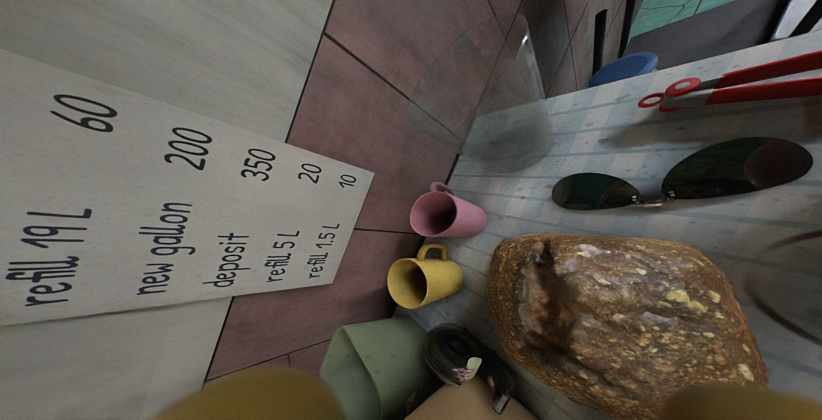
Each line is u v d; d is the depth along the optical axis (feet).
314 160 0.624
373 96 0.695
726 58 0.479
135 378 0.527
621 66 1.037
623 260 0.385
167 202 0.453
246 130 0.499
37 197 0.351
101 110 0.363
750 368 0.286
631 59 1.013
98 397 0.493
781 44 0.429
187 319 0.558
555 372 0.381
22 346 0.398
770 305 0.371
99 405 0.499
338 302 0.897
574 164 0.658
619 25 2.230
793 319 0.353
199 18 0.407
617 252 0.402
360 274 0.928
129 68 0.375
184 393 0.614
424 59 0.777
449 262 0.874
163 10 0.378
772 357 0.358
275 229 0.616
